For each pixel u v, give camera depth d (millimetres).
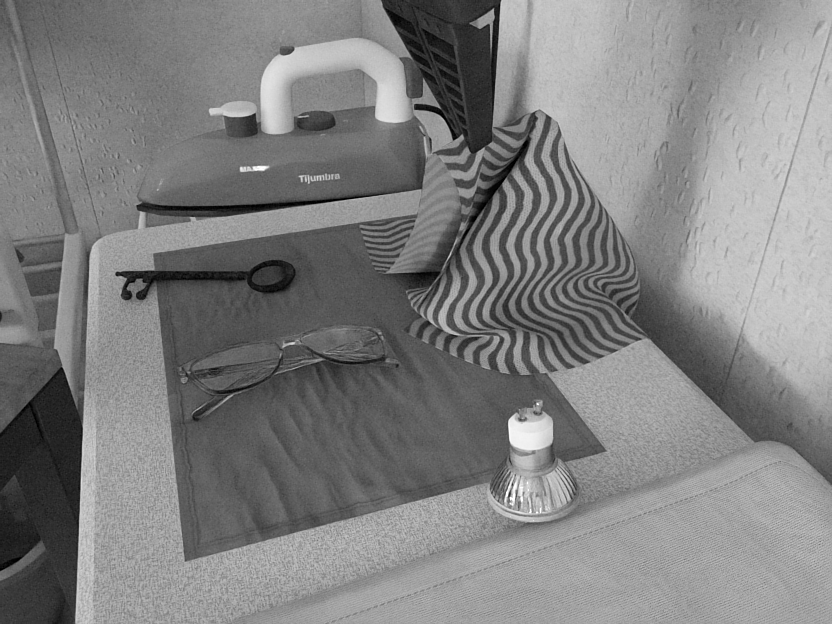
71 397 549
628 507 397
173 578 361
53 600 1268
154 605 349
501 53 854
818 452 504
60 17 1226
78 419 560
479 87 420
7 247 780
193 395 472
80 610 349
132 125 1352
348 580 361
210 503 399
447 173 485
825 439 496
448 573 362
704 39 537
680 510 396
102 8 1239
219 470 419
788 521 387
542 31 756
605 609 347
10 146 1304
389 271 561
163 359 504
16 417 494
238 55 1348
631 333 529
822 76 447
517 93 834
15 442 495
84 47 1260
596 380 488
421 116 1162
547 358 496
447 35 383
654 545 377
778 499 398
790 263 498
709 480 413
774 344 525
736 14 503
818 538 377
